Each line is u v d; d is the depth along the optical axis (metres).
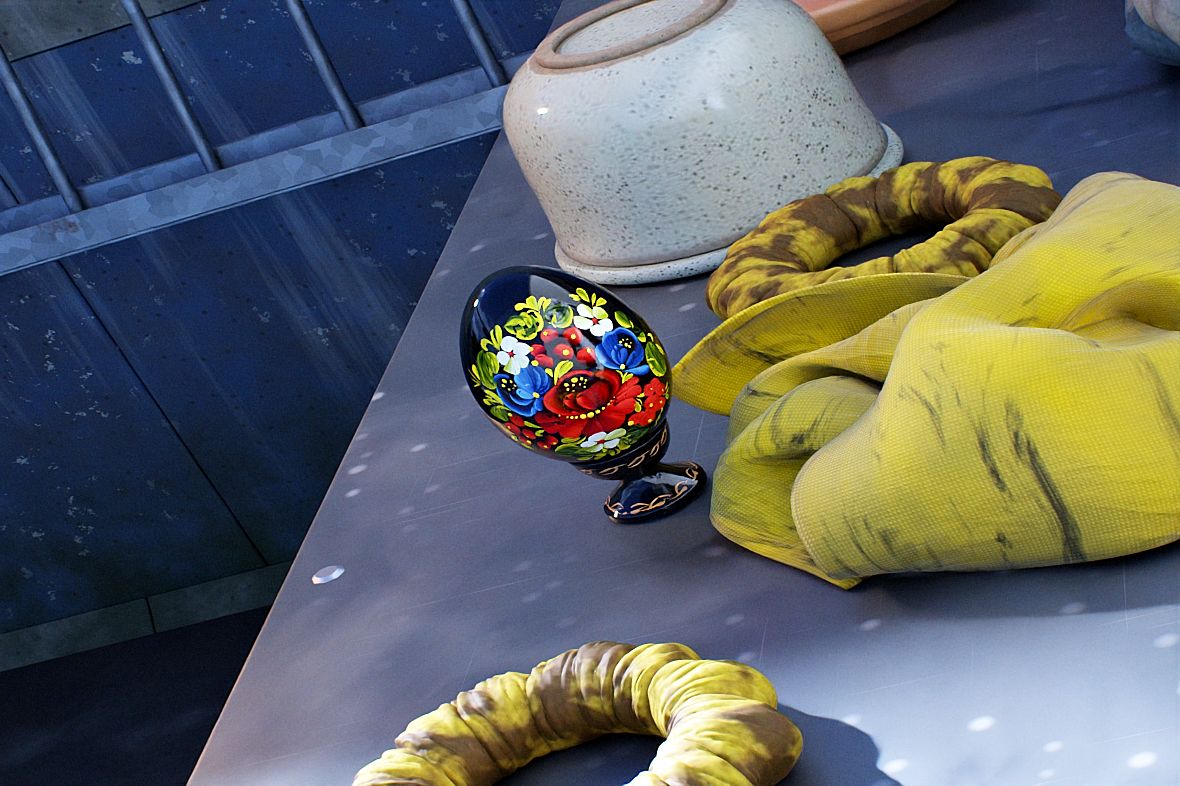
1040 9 1.061
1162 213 0.717
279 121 2.384
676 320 0.905
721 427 0.817
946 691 0.641
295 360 2.509
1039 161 0.920
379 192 2.410
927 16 1.094
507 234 1.042
